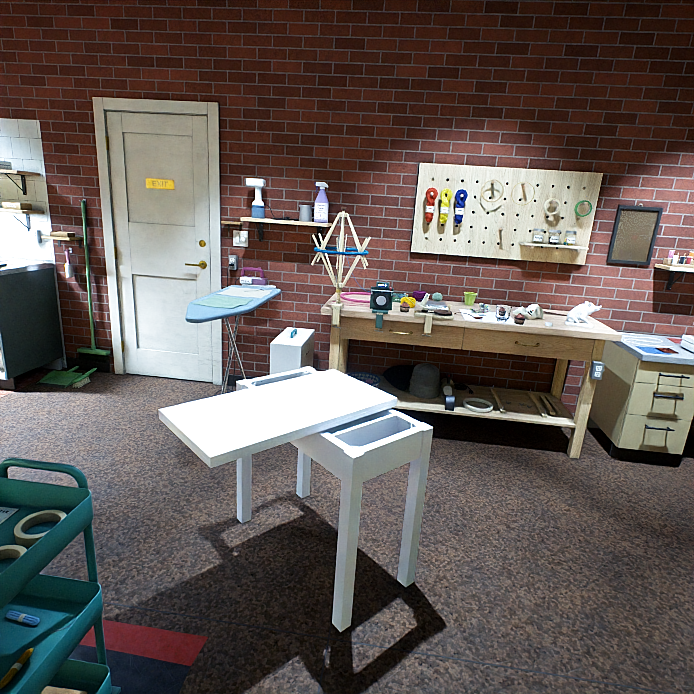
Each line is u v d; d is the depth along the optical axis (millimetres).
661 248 3166
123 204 3544
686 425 2892
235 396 1772
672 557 2169
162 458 2706
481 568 2021
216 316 2473
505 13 2912
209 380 3859
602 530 2328
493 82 3022
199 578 1867
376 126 3178
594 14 2857
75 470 1146
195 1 3106
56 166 3525
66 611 1219
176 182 3460
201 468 2632
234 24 3115
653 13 2819
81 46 3271
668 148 3002
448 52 3007
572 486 2701
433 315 2824
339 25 3041
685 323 3278
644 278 3231
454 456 2950
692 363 2768
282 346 3087
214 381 3837
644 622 1800
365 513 2337
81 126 3421
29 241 3717
